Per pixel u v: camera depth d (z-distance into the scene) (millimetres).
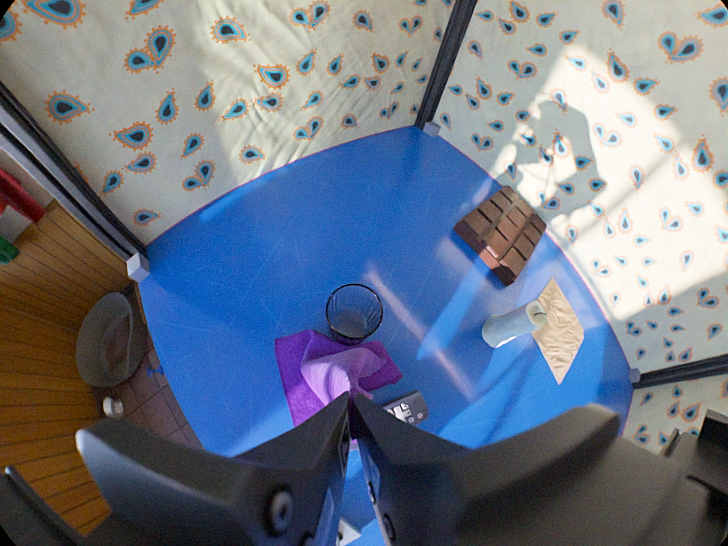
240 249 361
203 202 379
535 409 304
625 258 327
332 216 420
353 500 215
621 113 182
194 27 115
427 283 387
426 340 342
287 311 329
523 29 223
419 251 414
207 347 281
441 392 307
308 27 219
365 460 53
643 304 302
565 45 182
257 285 338
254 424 247
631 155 212
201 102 224
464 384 317
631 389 335
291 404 269
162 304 290
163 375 856
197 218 374
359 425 60
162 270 315
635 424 241
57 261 400
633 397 314
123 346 790
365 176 484
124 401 688
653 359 279
